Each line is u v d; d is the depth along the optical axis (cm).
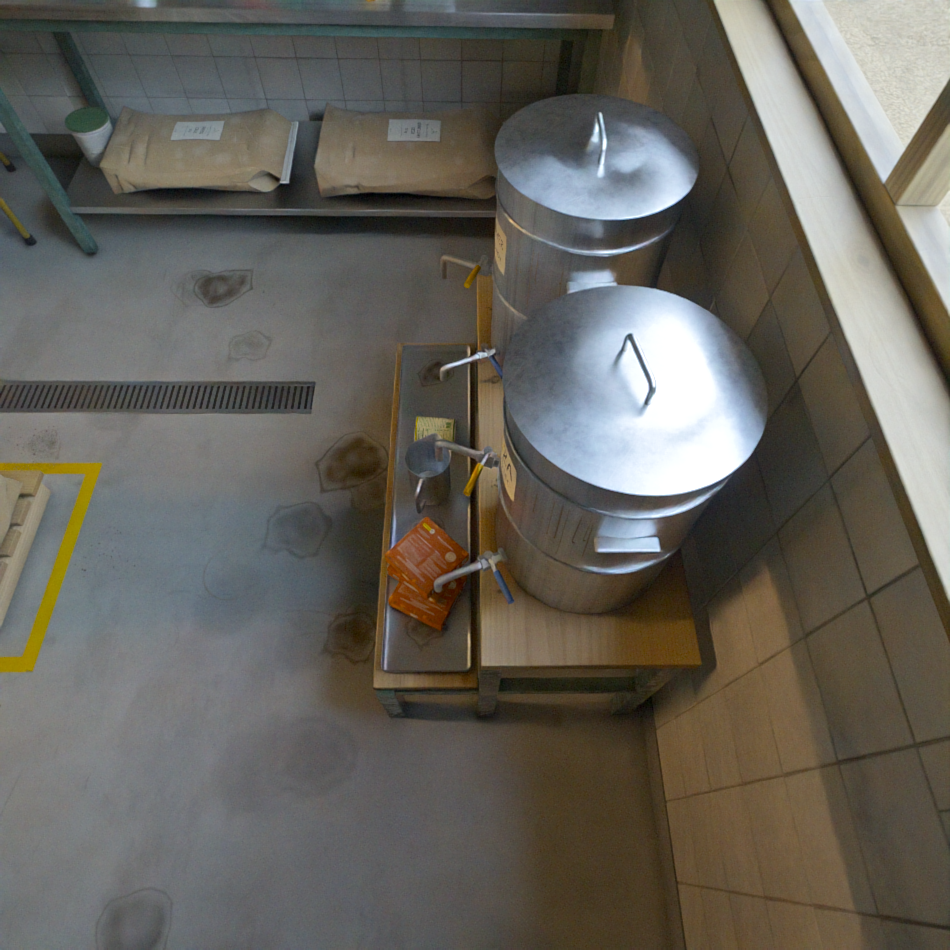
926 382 66.6
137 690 161.7
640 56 163.5
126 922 137.7
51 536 182.3
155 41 230.6
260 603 173.8
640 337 86.0
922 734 62.1
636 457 76.9
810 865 82.4
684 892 130.4
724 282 110.0
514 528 103.1
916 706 62.9
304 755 155.0
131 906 139.2
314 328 223.8
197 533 183.7
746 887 101.4
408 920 139.0
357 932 137.7
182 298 229.6
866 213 80.1
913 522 59.1
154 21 172.9
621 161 105.2
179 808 148.8
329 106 236.2
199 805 149.2
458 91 247.3
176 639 168.4
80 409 204.2
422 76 242.3
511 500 98.2
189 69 239.1
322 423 203.8
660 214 102.9
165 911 138.9
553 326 87.3
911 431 63.5
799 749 85.1
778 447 90.9
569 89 247.2
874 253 76.4
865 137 82.2
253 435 200.9
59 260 237.9
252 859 144.0
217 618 171.5
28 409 203.8
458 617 141.9
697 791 123.0
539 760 155.6
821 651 79.8
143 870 142.5
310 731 157.8
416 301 231.4
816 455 81.0
